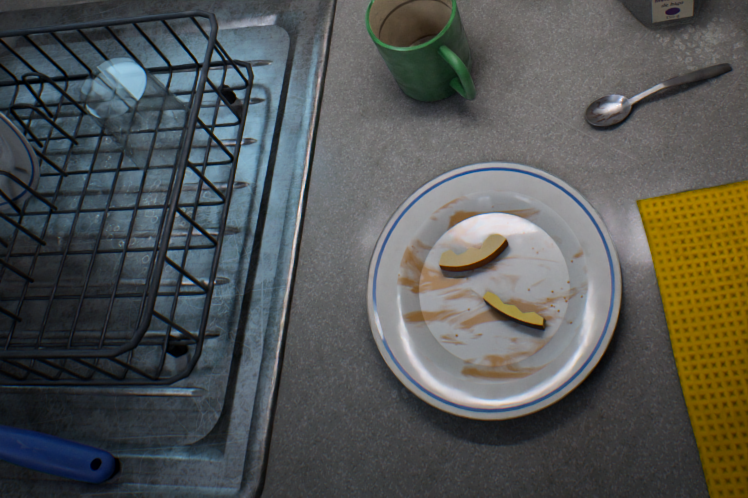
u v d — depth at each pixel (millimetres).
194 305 716
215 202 746
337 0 880
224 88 822
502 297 649
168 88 836
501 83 772
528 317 622
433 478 590
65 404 690
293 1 890
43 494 643
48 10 970
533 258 662
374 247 705
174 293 702
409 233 687
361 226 719
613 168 696
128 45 918
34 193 758
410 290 665
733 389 575
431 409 618
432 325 649
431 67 727
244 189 773
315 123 790
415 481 591
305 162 766
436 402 601
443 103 774
